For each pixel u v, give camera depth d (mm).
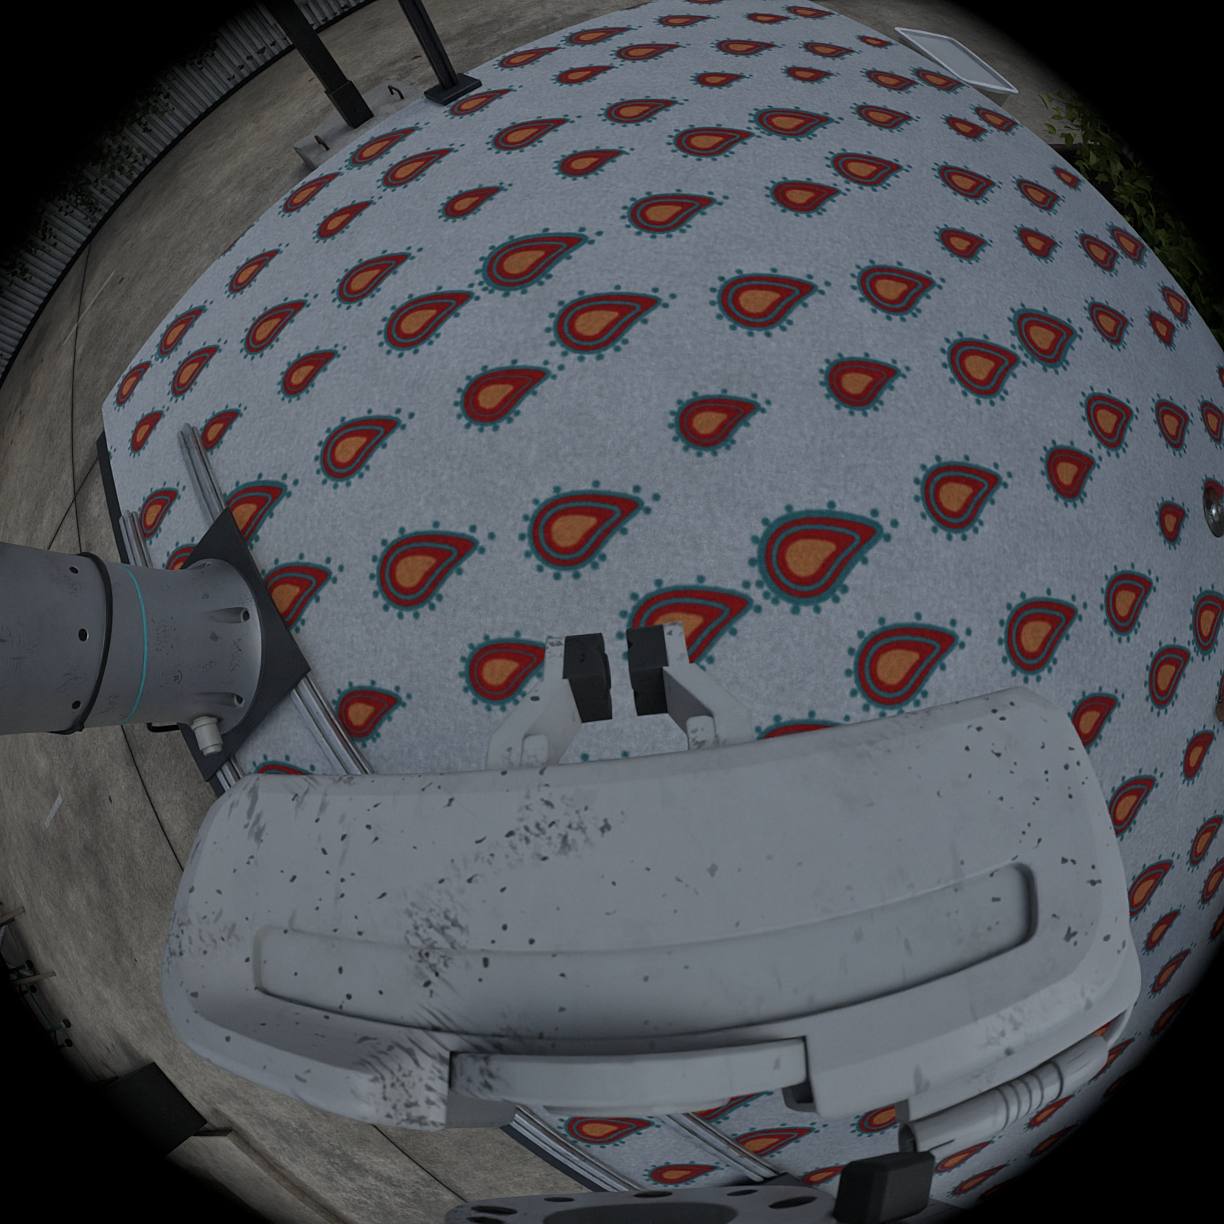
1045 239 353
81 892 1363
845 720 363
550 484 403
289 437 441
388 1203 1082
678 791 95
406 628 411
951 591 357
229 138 1574
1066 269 348
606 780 99
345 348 440
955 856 73
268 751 423
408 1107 52
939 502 362
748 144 404
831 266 385
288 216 478
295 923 81
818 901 74
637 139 419
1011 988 52
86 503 1435
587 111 431
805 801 88
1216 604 303
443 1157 1077
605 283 409
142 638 281
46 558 211
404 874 89
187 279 1446
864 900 72
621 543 393
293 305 457
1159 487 325
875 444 372
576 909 81
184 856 1256
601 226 415
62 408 1556
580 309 410
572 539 398
